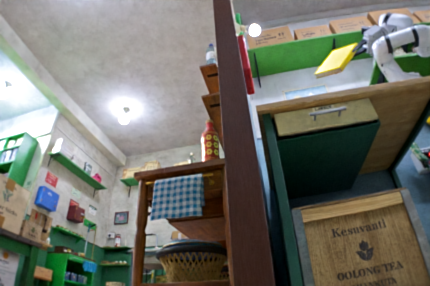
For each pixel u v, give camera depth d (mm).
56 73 3536
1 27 2661
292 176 1236
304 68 2161
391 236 714
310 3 2517
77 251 3700
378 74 1755
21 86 3657
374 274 669
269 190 1642
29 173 3327
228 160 910
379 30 1168
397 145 1289
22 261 2678
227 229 1001
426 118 1047
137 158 5384
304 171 1201
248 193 825
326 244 755
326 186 1364
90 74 3620
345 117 942
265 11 2593
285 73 2184
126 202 4843
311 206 830
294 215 823
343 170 1221
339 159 1129
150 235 4361
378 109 1038
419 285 614
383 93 958
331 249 743
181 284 926
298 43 1952
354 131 958
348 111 953
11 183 1005
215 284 902
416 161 1418
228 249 959
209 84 1731
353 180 1328
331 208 807
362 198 804
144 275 3979
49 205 3232
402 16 1107
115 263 4040
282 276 1338
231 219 789
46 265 3001
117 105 4195
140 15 2949
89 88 3841
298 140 988
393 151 1339
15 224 983
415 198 1375
